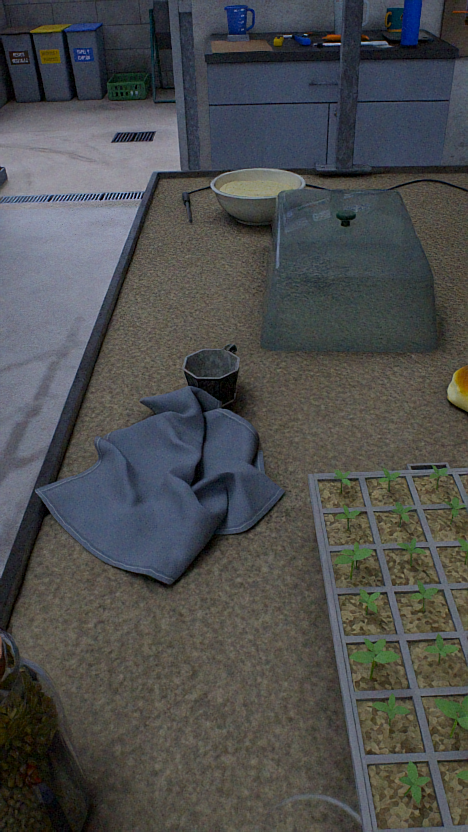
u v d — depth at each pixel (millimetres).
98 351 876
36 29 5653
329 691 484
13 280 2917
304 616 537
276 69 2523
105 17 5927
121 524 611
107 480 670
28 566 586
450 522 544
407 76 2530
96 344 868
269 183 1256
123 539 603
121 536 605
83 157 4448
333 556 523
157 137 4808
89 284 2860
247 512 613
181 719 470
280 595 554
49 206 3680
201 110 3154
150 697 484
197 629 530
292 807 419
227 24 2934
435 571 507
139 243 1169
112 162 4329
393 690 428
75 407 759
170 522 608
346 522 552
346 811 416
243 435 691
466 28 2909
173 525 604
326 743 453
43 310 2679
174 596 557
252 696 483
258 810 419
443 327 905
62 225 3437
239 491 617
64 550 600
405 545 505
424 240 1148
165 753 450
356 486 586
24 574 580
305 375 819
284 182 1268
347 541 534
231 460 665
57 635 528
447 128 3186
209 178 1455
